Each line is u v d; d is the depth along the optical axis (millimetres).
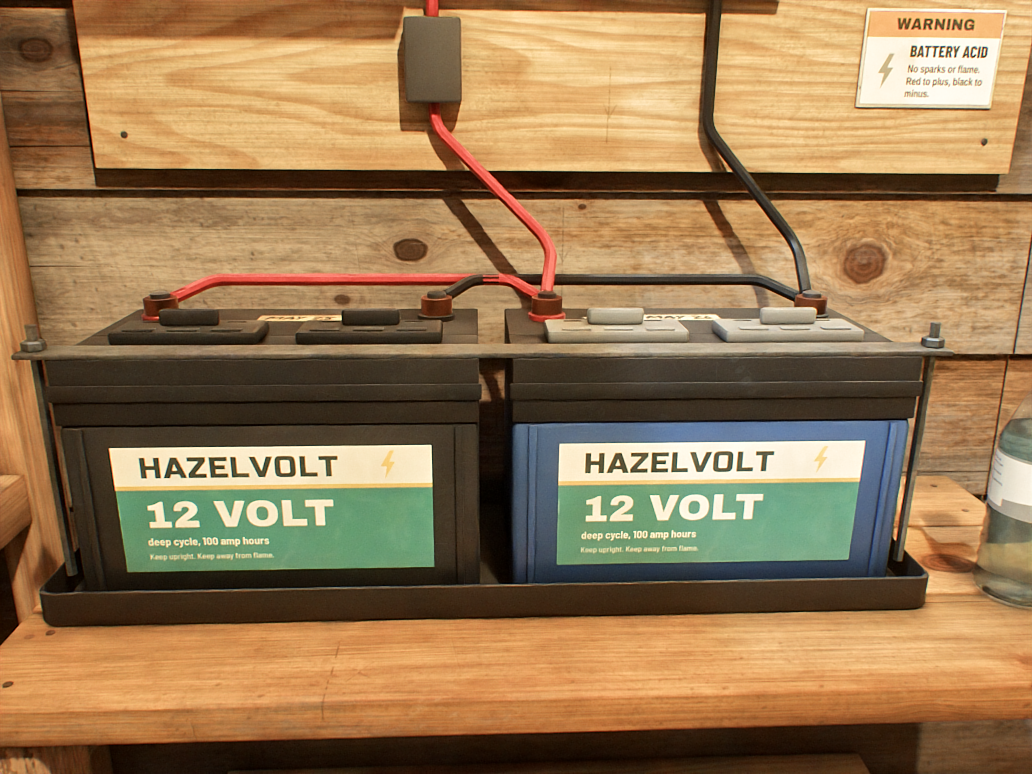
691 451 625
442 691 562
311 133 767
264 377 592
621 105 773
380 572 643
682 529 645
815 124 786
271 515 624
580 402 610
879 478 640
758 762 1006
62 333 828
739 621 645
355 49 747
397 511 628
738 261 843
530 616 649
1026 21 768
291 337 650
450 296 717
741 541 650
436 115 755
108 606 624
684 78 768
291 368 591
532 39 752
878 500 646
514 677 577
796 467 634
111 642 612
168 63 743
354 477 618
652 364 604
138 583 636
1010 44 774
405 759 1002
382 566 641
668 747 1016
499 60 756
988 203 841
